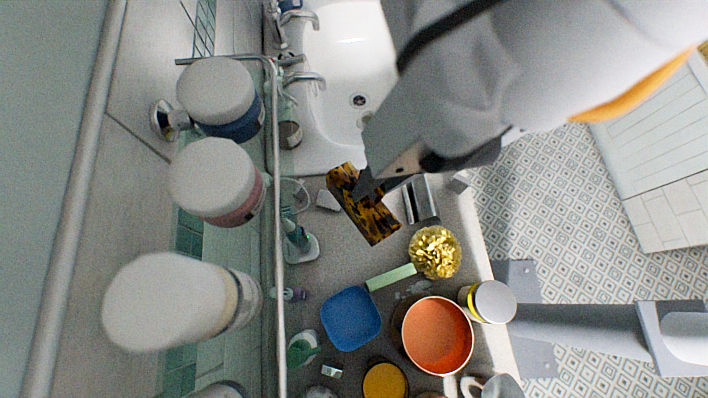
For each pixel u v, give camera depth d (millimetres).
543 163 1604
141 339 122
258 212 247
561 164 1603
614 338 653
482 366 499
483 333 552
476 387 462
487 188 1550
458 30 110
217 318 152
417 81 111
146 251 232
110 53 213
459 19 101
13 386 140
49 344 149
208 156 213
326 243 604
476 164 193
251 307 197
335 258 594
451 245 555
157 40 278
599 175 1585
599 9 92
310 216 623
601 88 112
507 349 544
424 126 113
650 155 1375
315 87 852
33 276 154
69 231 168
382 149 196
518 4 108
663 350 559
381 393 438
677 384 1261
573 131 1674
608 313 683
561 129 1678
